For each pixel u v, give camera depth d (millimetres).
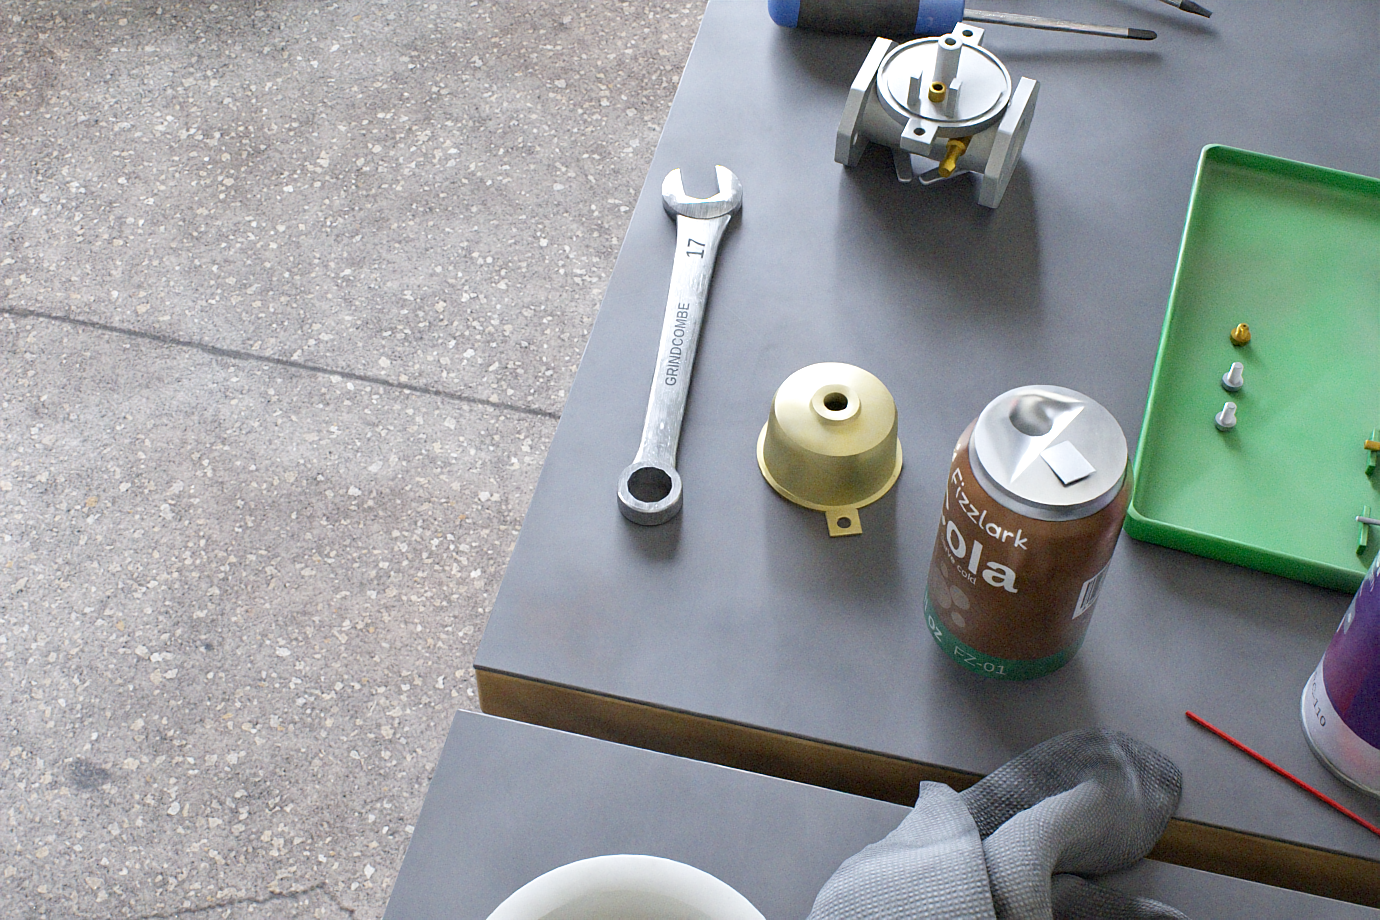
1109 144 961
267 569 1854
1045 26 1001
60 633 1807
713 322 884
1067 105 978
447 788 737
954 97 887
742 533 812
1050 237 921
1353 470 832
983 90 908
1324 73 996
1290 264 907
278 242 2119
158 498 1904
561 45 2327
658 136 2232
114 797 1703
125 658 1791
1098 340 881
